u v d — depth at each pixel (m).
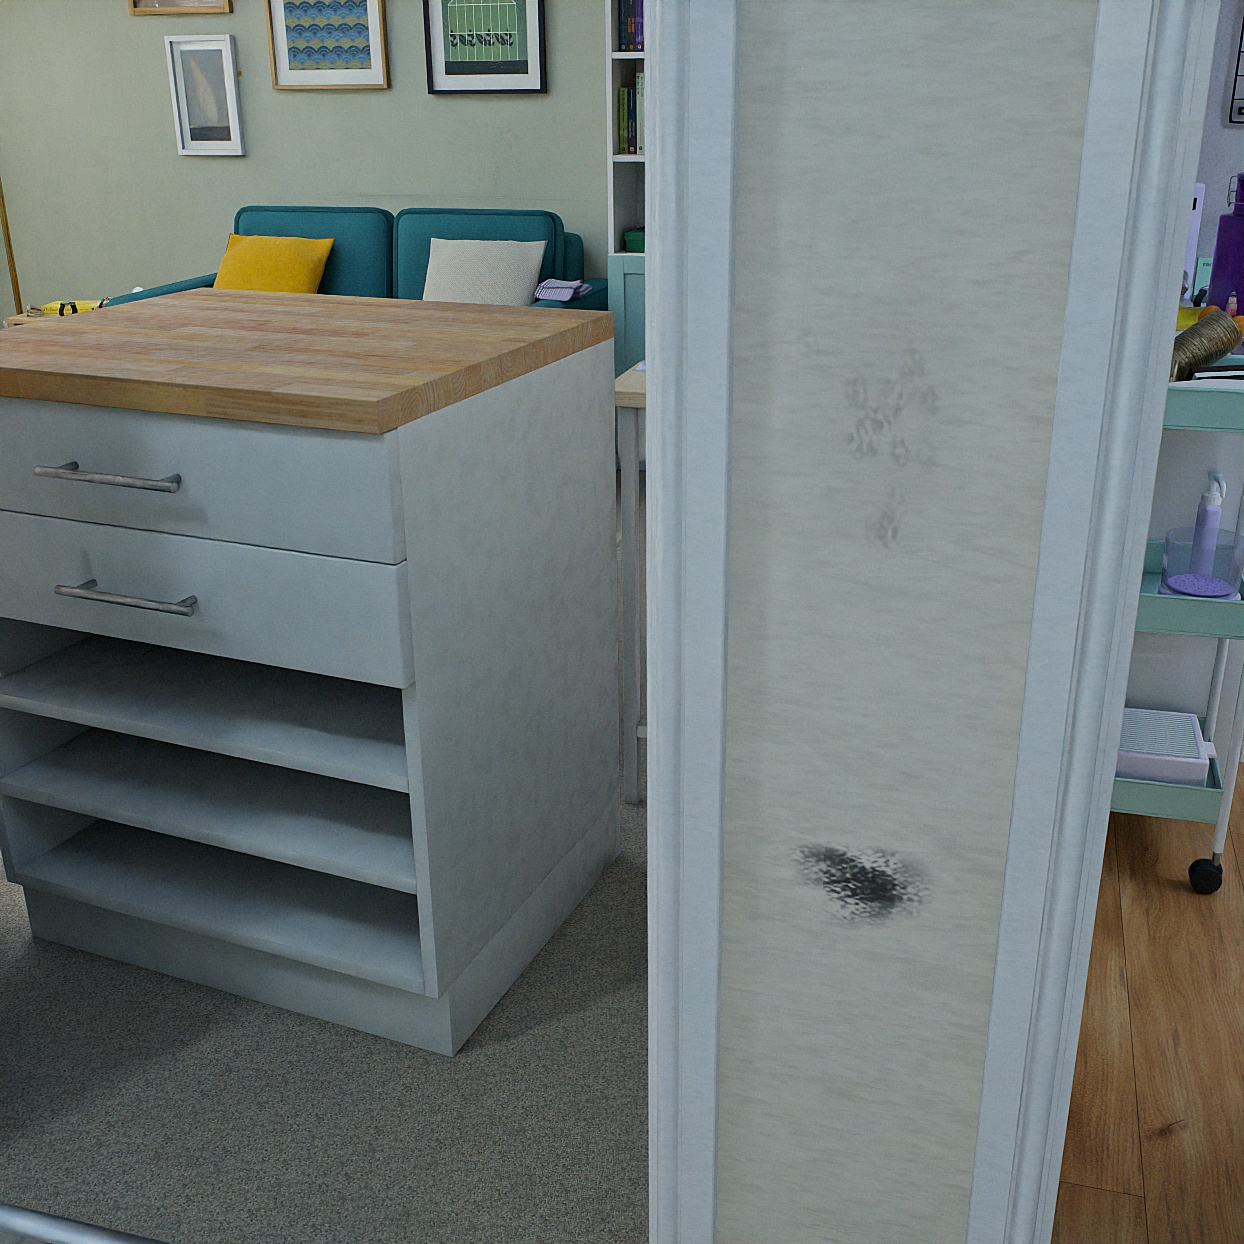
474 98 4.721
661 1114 1.294
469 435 1.711
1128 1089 1.837
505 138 4.741
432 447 1.633
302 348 1.806
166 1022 1.988
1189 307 2.906
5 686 2.006
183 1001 2.032
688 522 1.071
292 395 1.553
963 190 0.946
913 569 1.052
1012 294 0.961
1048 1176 1.216
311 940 1.936
